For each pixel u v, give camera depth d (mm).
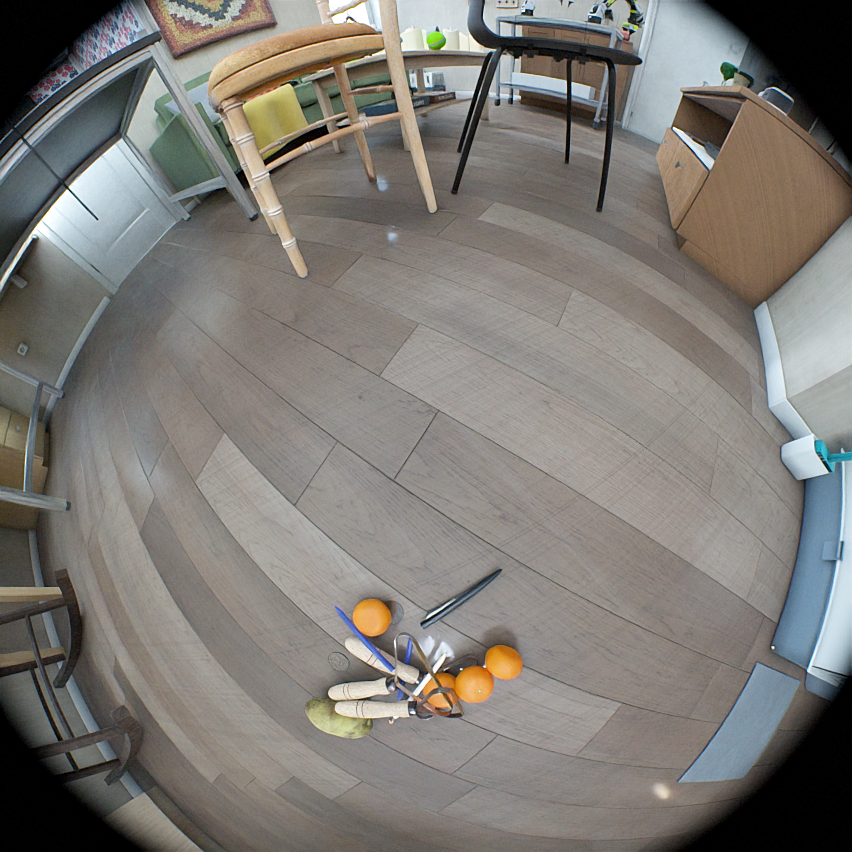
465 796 164
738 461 276
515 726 218
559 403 373
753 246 248
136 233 935
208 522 385
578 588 283
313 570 341
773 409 270
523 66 873
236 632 313
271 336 503
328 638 303
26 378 480
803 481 197
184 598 339
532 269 472
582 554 298
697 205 312
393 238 557
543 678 244
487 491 348
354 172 774
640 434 336
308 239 618
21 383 518
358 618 280
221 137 648
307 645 301
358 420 409
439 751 215
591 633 255
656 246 469
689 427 321
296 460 401
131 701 225
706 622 202
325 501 373
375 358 443
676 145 374
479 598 302
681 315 392
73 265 628
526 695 237
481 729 224
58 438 651
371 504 363
